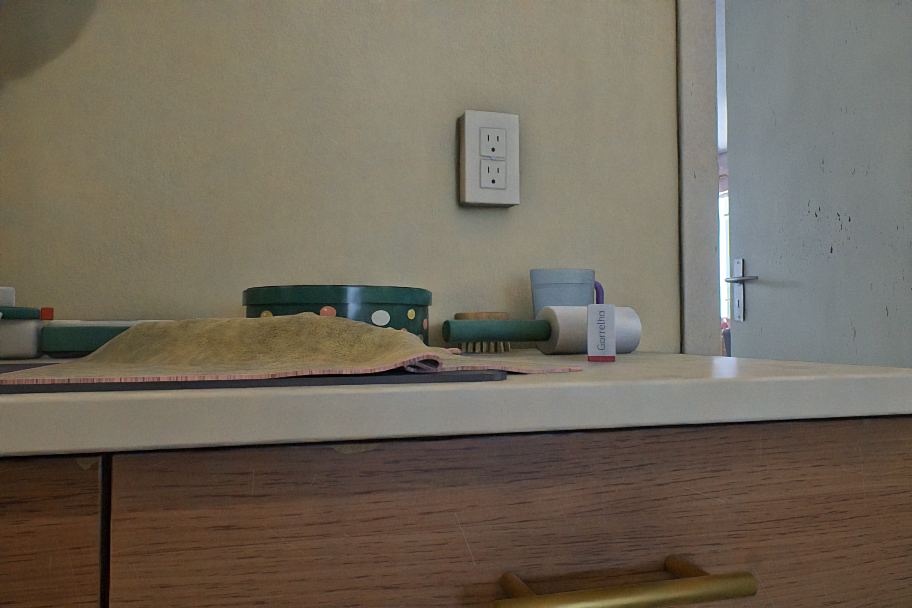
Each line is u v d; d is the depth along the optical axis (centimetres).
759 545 39.8
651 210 96.1
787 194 197.5
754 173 210.0
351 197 84.7
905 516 42.8
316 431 32.1
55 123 76.1
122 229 77.6
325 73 84.4
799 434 40.9
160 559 31.2
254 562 32.3
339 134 84.6
